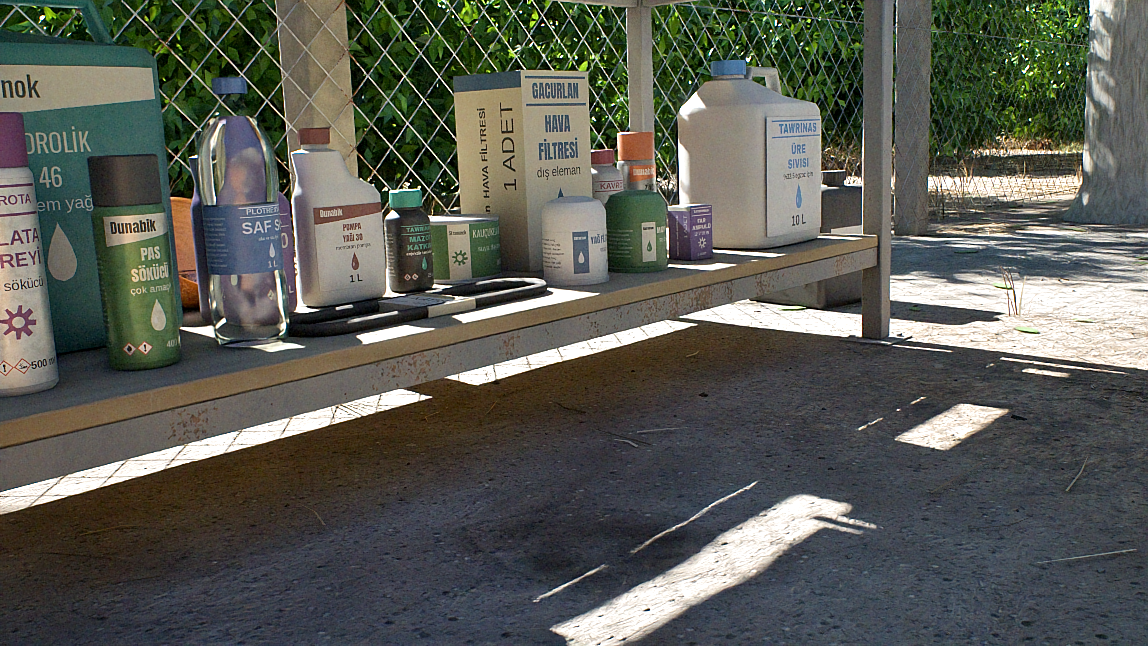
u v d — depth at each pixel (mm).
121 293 1013
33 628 936
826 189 2331
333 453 1425
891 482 1228
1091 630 857
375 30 5409
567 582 1004
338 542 1115
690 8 6314
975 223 4099
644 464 1335
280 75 5540
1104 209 3959
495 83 1628
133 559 1083
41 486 1337
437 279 1556
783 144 1807
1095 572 965
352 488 1286
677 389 1704
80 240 1120
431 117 5794
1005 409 1508
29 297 939
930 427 1436
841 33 8482
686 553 1059
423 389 1770
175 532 1155
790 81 9310
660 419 1528
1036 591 931
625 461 1349
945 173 7852
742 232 1814
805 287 2383
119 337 1021
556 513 1188
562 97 1660
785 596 946
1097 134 3996
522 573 1029
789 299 2423
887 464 1291
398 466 1358
